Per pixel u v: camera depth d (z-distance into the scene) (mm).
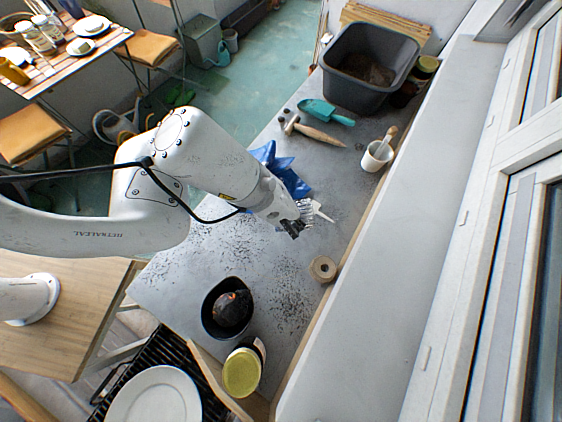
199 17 1966
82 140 1697
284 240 576
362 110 741
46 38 1027
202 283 527
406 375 306
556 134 298
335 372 321
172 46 1495
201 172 189
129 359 990
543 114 343
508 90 490
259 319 498
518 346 225
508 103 459
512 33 624
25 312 454
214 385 386
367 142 720
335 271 481
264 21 2499
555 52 441
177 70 2101
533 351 219
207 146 178
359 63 824
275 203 290
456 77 605
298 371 335
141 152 203
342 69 815
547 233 271
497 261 303
